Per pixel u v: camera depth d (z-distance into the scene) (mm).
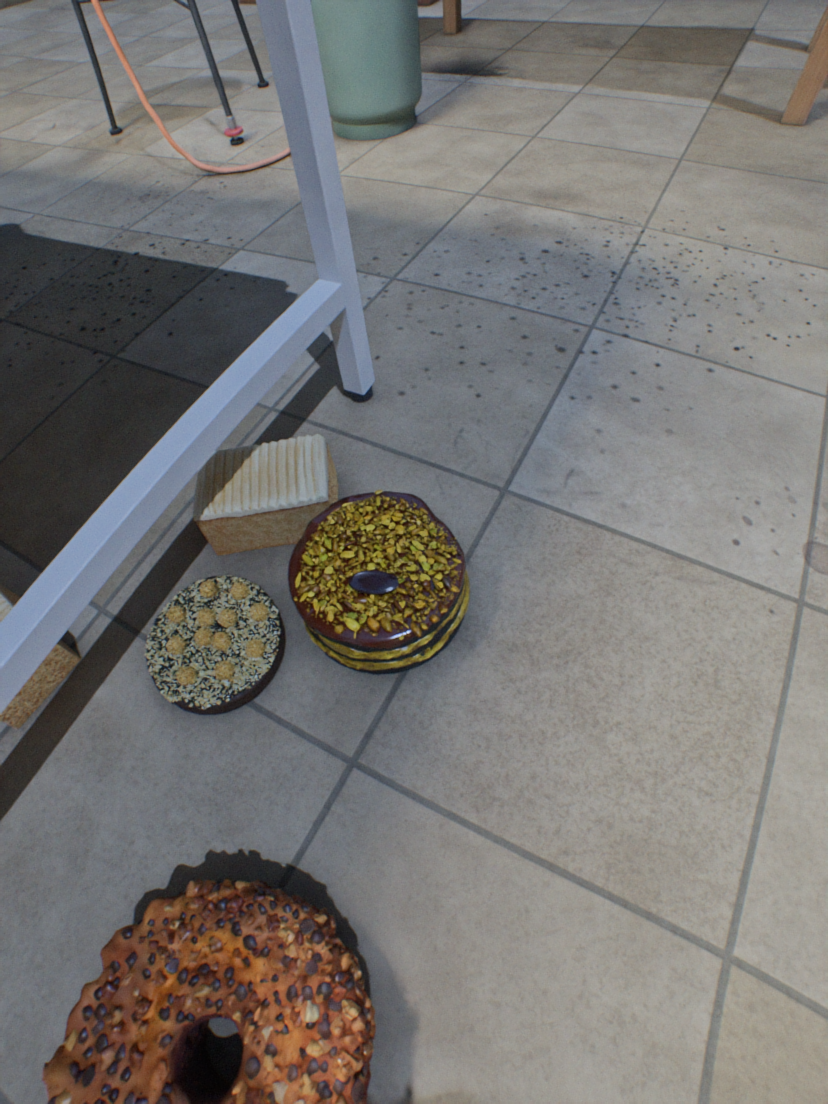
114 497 527
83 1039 402
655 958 462
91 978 485
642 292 993
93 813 569
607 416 825
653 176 1258
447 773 571
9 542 789
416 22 1322
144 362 996
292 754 593
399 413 860
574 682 613
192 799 572
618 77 1671
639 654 623
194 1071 416
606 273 1034
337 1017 398
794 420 796
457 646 648
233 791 575
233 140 1571
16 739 620
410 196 1270
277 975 413
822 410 804
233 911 440
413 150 1430
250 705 627
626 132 1416
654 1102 412
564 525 726
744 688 589
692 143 1355
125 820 563
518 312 980
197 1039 434
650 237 1100
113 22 2793
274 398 904
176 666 627
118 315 1098
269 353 626
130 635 687
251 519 691
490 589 684
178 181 1464
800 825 509
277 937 429
